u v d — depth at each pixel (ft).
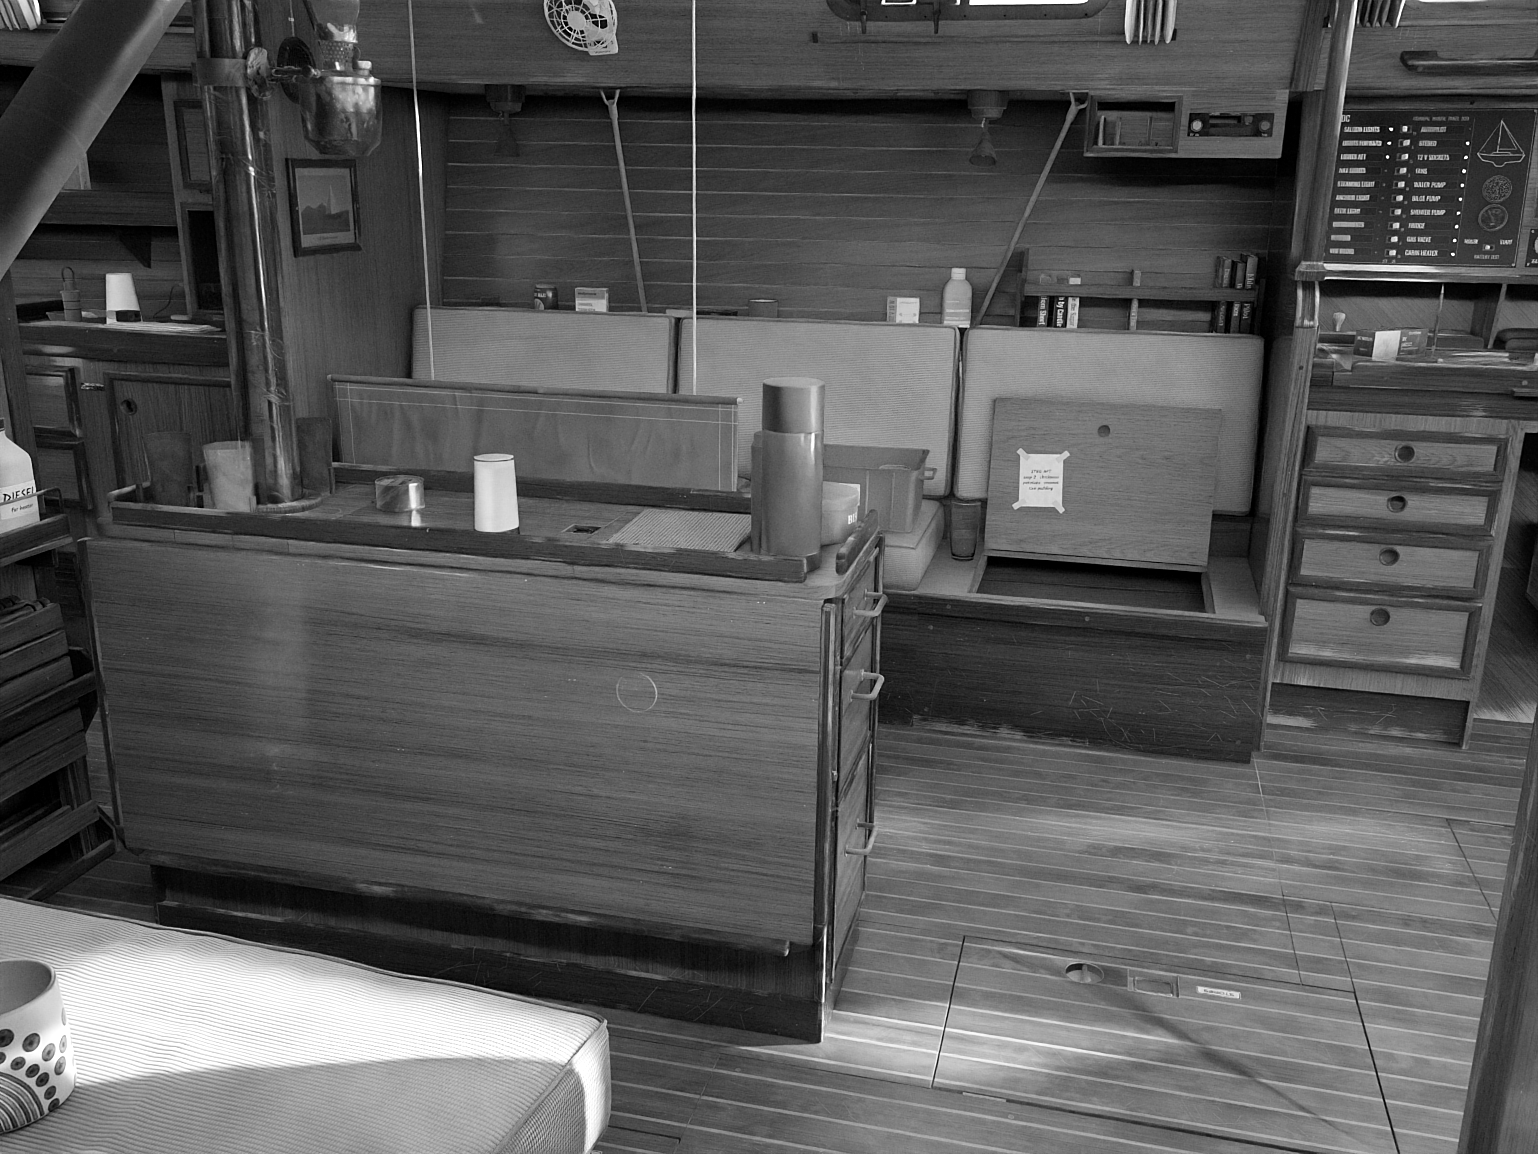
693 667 6.193
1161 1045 6.823
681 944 6.853
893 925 7.837
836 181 12.560
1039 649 10.165
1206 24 9.900
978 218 12.406
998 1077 6.559
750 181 12.629
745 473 11.940
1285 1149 6.147
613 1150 6.040
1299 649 10.388
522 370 12.193
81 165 12.233
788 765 6.215
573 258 12.856
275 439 7.022
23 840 7.867
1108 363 11.332
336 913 7.310
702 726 6.264
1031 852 8.696
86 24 0.850
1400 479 9.929
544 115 12.727
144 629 6.848
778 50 10.667
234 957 4.140
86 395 11.135
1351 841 8.922
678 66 10.792
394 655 6.548
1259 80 10.113
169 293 12.957
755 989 6.822
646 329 11.985
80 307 12.105
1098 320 12.362
